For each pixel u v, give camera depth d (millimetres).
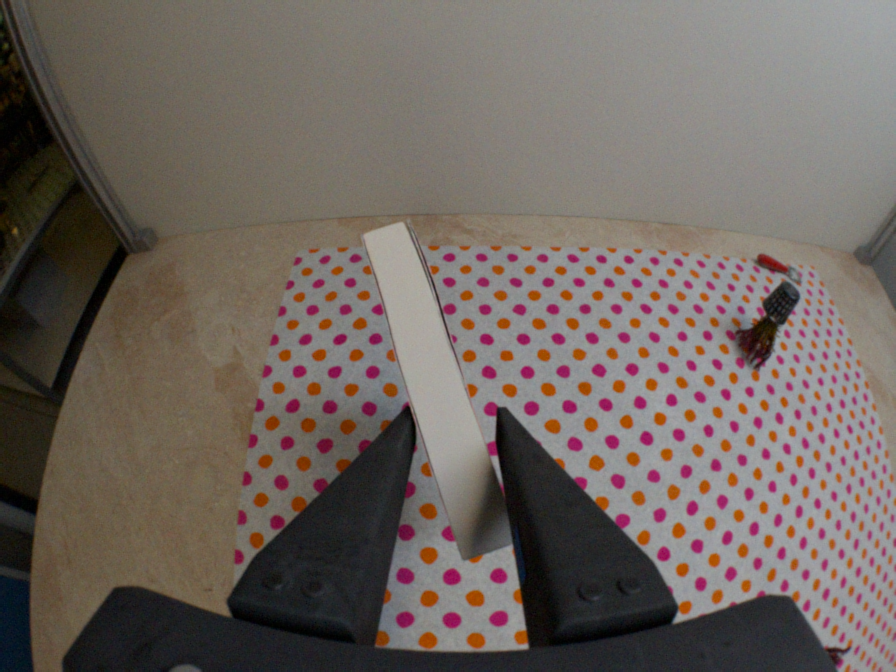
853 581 266
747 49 351
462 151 566
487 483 124
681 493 399
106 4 269
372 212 669
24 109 2336
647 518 388
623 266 599
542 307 556
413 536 392
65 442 432
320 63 435
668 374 490
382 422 467
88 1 249
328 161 575
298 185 611
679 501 394
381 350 523
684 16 340
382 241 174
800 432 421
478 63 444
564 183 610
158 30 338
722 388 473
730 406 457
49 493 378
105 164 509
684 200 614
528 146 554
